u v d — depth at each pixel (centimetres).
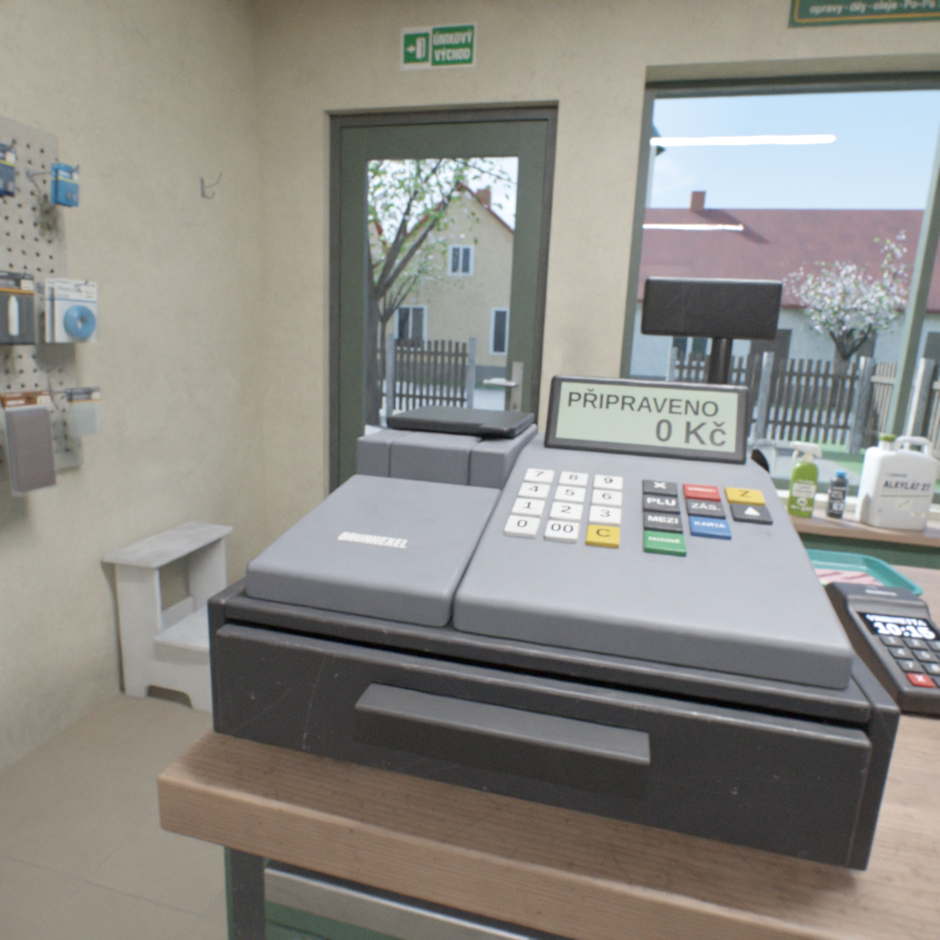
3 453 151.9
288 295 254.6
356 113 238.8
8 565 158.2
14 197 138.1
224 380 239.3
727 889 31.6
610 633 34.2
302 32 232.9
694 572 38.0
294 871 37.1
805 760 30.2
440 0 219.0
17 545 160.1
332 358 260.7
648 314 61.5
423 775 35.8
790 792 30.7
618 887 31.5
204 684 188.6
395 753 36.0
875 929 29.6
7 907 123.2
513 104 222.4
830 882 32.3
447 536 43.3
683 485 48.9
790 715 39.6
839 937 29.2
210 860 137.2
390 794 37.2
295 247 249.9
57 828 143.7
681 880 32.0
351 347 258.7
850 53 192.6
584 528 43.2
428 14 220.8
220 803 36.9
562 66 213.5
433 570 38.8
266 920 45.3
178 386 214.3
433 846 33.8
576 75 213.0
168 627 212.2
